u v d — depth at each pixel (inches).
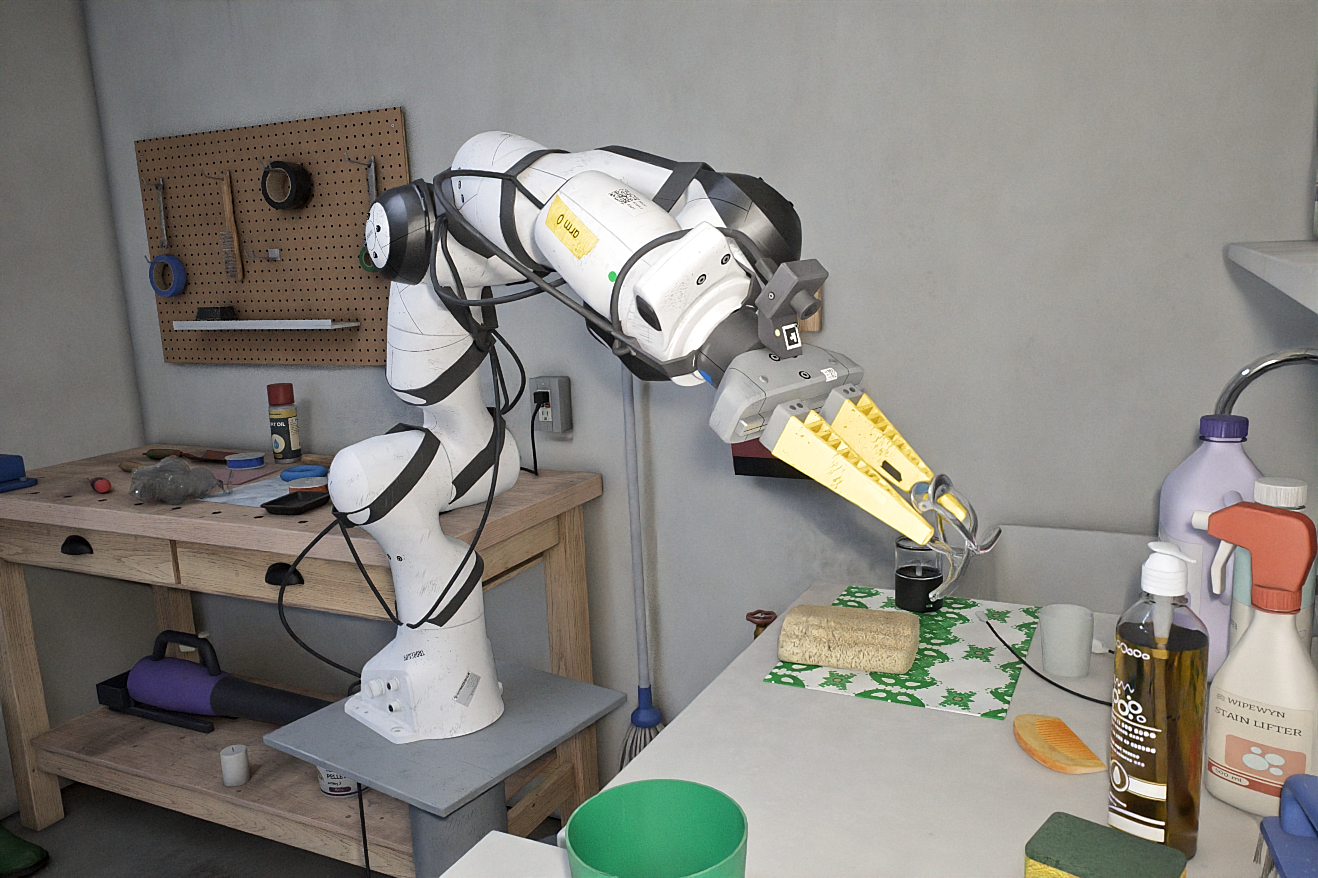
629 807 28.24
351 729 52.00
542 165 36.50
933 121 72.16
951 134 71.78
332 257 98.34
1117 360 69.68
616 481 89.66
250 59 99.56
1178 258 66.91
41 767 101.26
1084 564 71.95
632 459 85.35
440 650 50.33
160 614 115.30
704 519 86.40
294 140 97.74
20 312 104.10
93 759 96.40
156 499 87.58
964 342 74.03
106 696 105.17
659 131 81.67
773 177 78.15
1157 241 67.27
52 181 106.46
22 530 94.40
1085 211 68.86
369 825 82.51
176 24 103.08
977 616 49.42
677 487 87.00
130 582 116.47
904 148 73.39
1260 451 66.86
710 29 78.22
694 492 86.35
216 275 105.87
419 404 47.81
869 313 76.76
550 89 85.39
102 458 108.26
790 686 43.08
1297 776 28.46
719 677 44.30
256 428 108.80
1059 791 34.12
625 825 28.22
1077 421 71.56
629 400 84.37
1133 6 65.43
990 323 72.97
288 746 50.55
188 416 113.28
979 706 40.36
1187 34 64.40
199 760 94.79
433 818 51.74
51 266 106.74
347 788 86.74
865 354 77.48
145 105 107.21
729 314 26.99
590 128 84.39
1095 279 69.36
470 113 89.37
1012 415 73.47
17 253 103.58
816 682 43.20
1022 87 69.19
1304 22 61.63
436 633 50.17
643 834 28.41
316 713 54.05
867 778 35.46
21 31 103.05
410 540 48.67
